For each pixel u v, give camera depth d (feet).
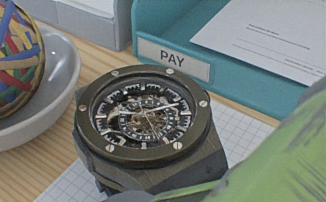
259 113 0.652
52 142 0.597
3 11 0.531
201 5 0.905
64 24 0.824
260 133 0.615
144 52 0.730
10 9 0.541
